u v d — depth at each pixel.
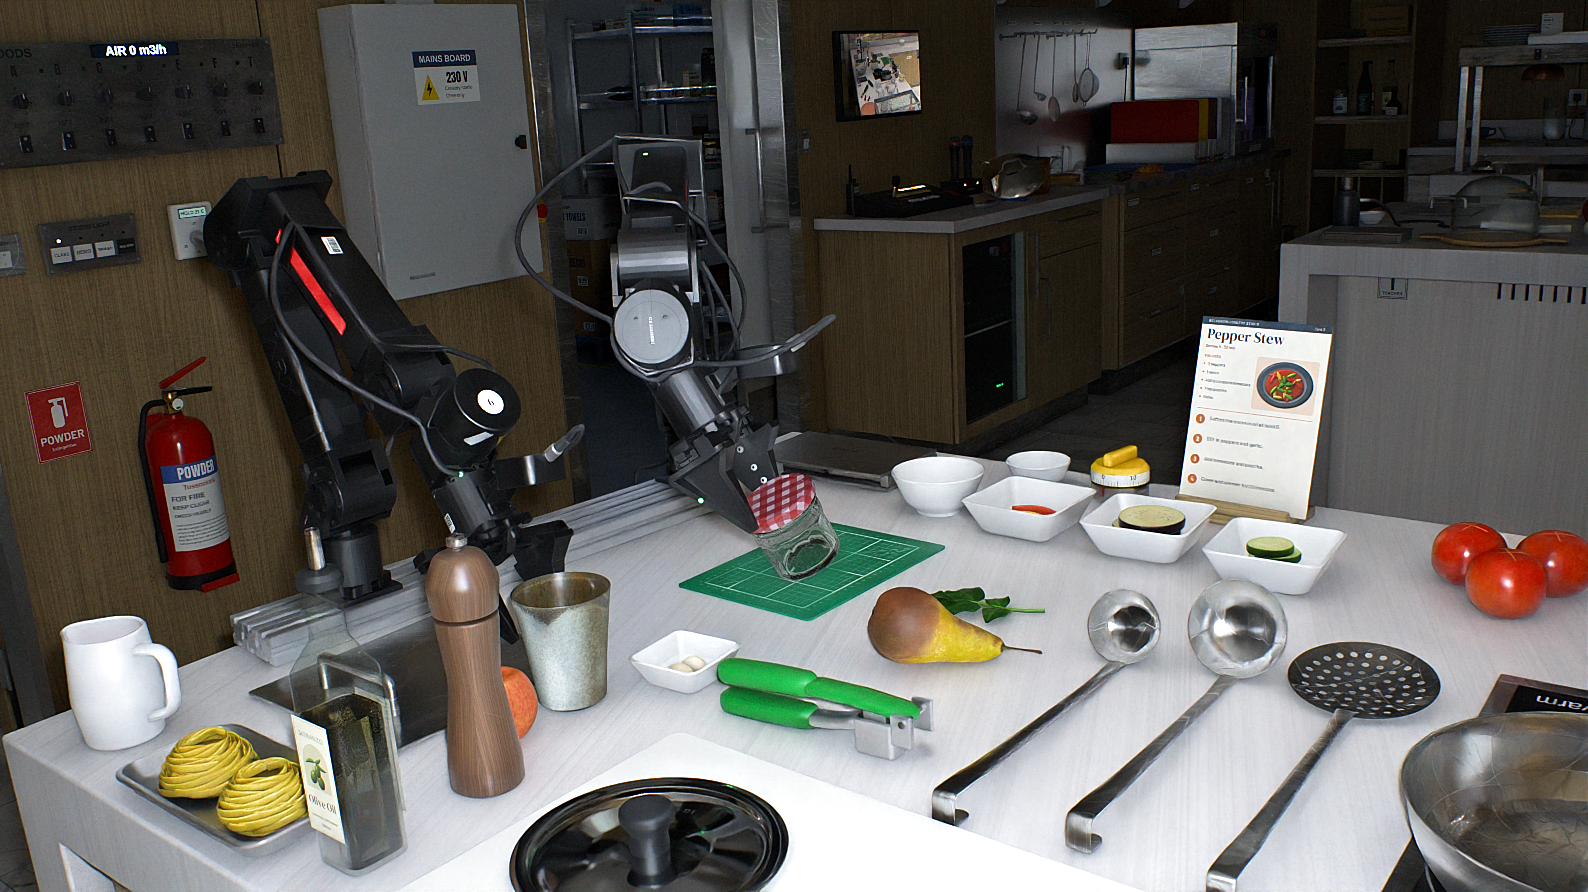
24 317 2.796
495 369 3.830
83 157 2.824
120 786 1.033
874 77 4.297
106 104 2.848
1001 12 5.806
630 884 0.839
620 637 1.267
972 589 1.300
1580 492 3.546
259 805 0.944
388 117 3.281
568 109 7.465
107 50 2.833
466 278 3.530
